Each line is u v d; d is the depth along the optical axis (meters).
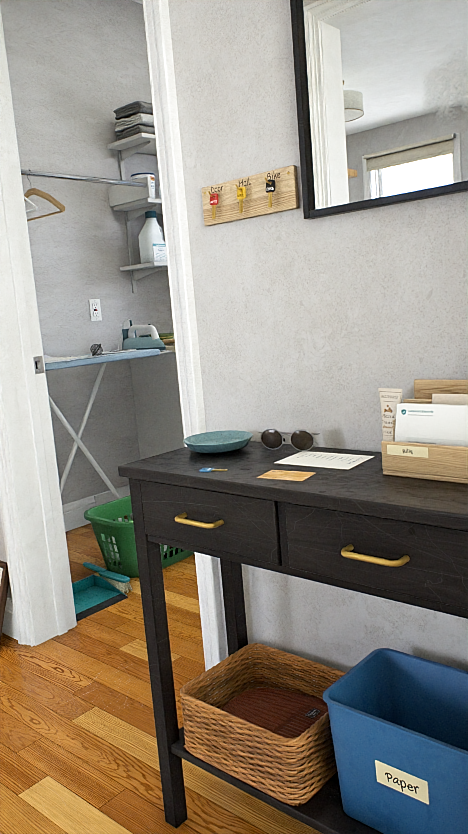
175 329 1.586
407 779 1.065
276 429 1.450
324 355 1.338
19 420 2.219
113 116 3.663
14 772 1.654
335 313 1.306
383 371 1.259
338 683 1.185
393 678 1.280
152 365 3.696
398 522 0.949
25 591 2.269
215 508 1.186
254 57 1.330
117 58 3.667
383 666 1.286
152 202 3.521
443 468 1.030
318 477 1.119
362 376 1.290
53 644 2.298
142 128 3.495
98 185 3.608
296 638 1.513
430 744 1.021
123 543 2.776
